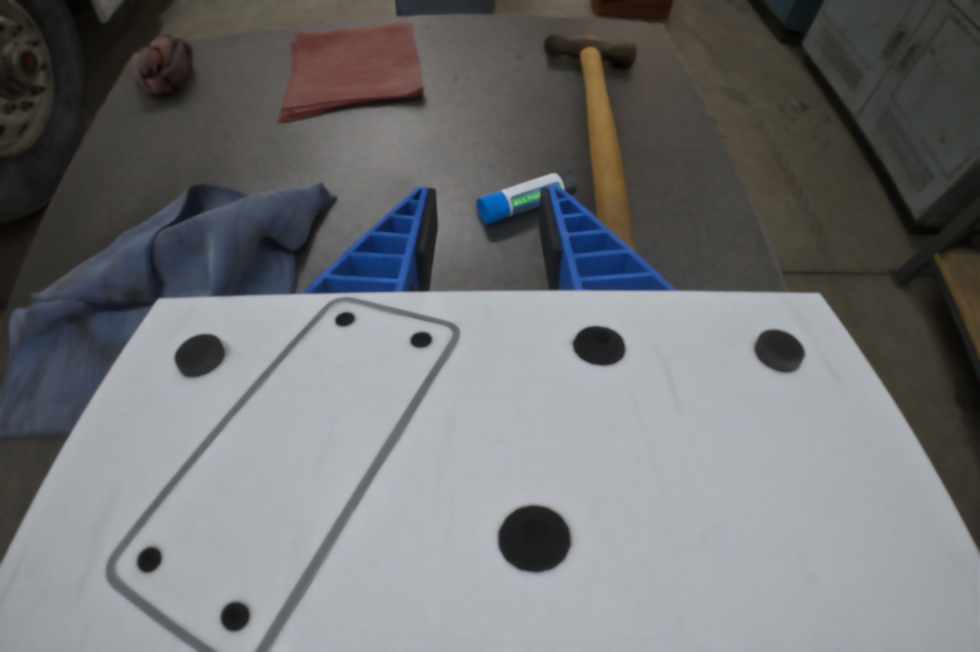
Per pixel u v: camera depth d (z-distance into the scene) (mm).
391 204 465
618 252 105
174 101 538
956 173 1323
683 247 457
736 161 1739
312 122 516
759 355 53
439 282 428
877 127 1675
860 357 53
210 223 374
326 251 438
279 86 547
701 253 455
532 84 558
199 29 2073
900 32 1438
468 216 461
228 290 389
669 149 519
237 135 507
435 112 527
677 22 2205
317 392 50
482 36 604
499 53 586
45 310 364
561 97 549
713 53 2091
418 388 51
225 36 605
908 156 1537
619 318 59
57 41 1394
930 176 1444
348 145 500
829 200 1688
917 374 1364
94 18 2215
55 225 447
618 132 526
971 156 1247
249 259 397
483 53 585
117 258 376
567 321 58
